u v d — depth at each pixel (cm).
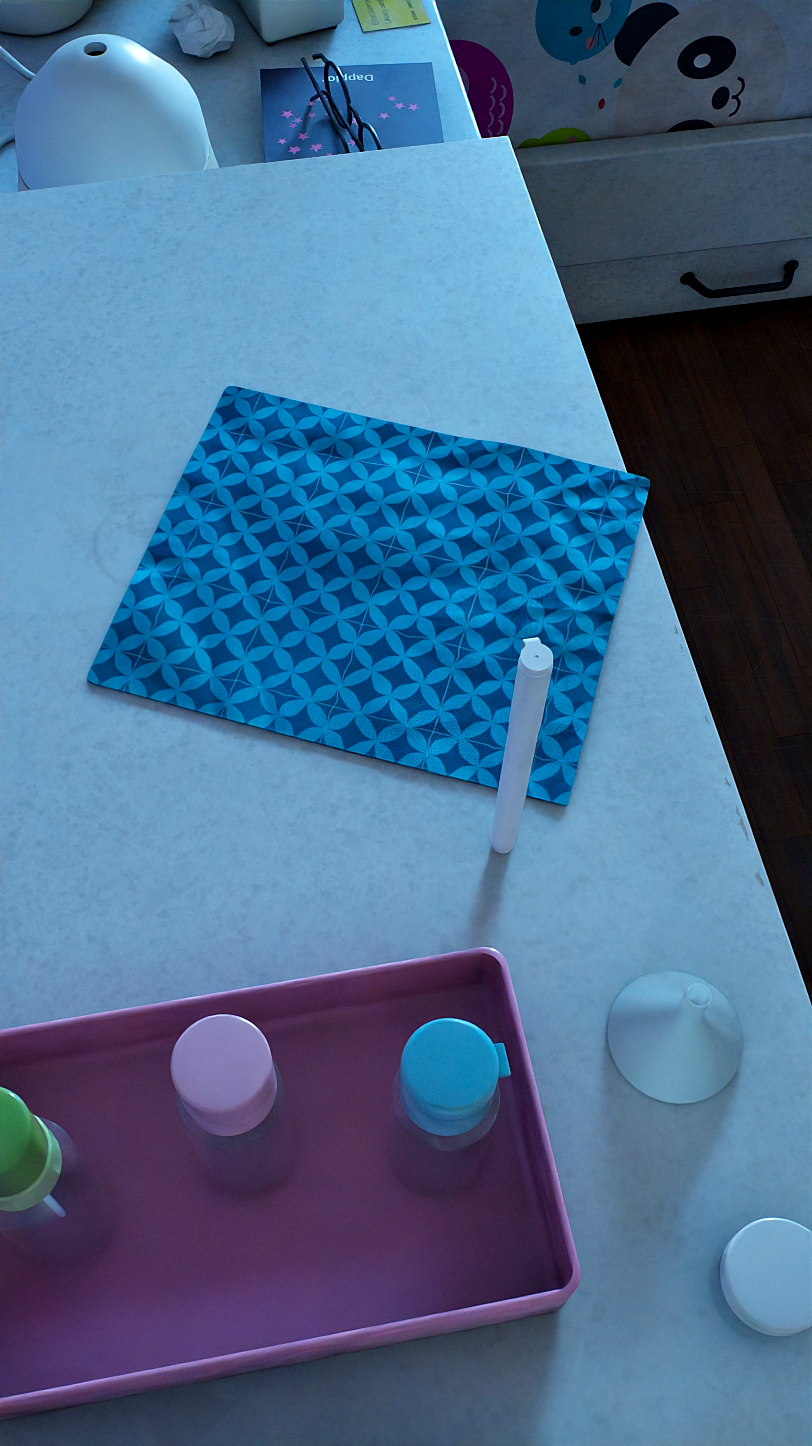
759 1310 45.1
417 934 54.3
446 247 73.4
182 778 57.6
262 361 69.2
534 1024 52.5
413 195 75.4
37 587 62.2
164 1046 51.6
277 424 67.0
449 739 58.5
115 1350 46.4
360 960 53.7
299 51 108.8
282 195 75.3
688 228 157.5
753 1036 52.4
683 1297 47.8
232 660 60.3
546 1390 46.3
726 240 160.1
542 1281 47.7
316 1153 49.8
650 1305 47.6
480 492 65.0
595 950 54.0
